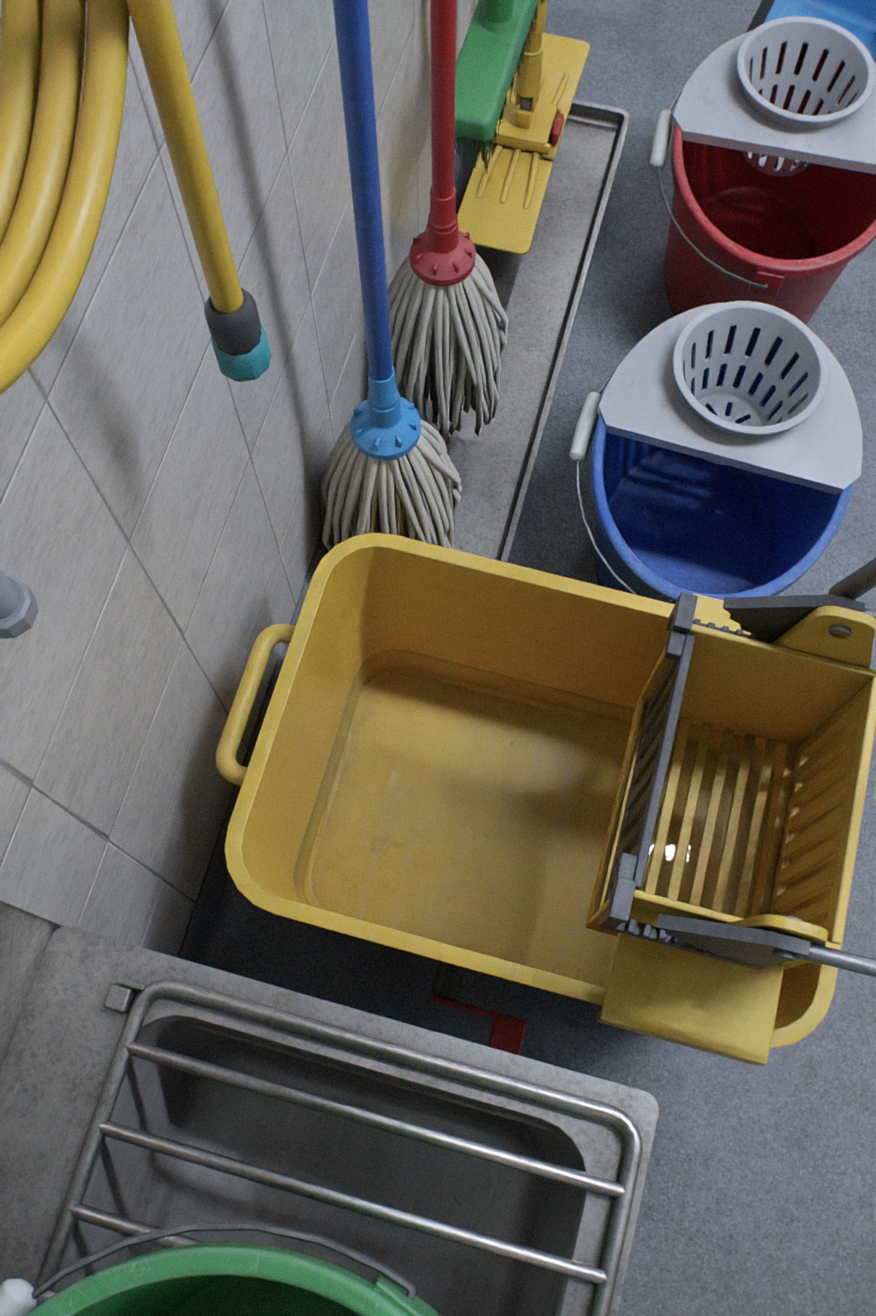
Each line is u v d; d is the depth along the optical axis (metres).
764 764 1.093
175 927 1.206
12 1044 0.796
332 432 1.338
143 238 0.711
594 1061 1.313
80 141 0.469
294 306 1.062
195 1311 0.723
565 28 1.834
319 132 1.001
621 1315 1.226
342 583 1.111
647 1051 1.317
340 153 1.080
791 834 1.053
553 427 1.589
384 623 1.229
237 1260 0.512
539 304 1.652
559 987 0.947
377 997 1.337
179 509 0.899
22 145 0.475
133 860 1.008
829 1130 1.288
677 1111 1.295
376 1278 0.537
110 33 0.458
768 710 1.033
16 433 0.618
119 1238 0.897
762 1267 1.242
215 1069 0.780
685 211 1.421
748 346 1.390
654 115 1.774
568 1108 0.773
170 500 0.874
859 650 0.885
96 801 0.881
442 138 1.086
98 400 0.707
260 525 1.137
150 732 0.967
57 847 0.827
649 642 1.112
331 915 0.966
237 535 1.070
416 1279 0.951
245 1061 1.000
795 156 1.443
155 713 0.968
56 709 0.763
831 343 1.635
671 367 1.315
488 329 1.333
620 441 1.442
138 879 1.036
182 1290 0.666
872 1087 1.303
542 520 1.542
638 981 0.940
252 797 1.000
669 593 1.236
